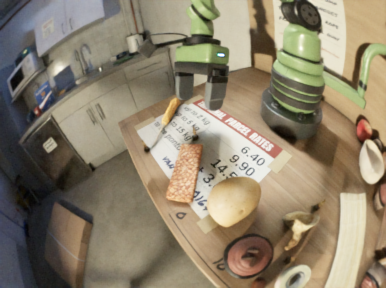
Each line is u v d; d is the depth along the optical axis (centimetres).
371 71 11.7
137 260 78.8
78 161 122.9
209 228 19.7
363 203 10.8
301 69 21.1
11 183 80.1
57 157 104.3
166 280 66.7
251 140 30.9
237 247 13.4
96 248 82.3
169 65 134.3
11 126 55.9
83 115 110.0
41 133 82.7
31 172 93.9
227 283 12.6
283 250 14.3
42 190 112.7
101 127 127.4
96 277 58.5
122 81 117.4
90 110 112.4
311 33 15.8
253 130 32.9
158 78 135.9
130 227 100.1
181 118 39.6
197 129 35.7
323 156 24.1
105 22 110.3
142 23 137.6
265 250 11.6
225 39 66.7
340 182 18.3
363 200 11.2
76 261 59.4
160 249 86.3
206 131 34.8
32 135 75.1
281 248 14.7
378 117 14.6
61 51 95.5
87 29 101.9
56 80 110.4
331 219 14.2
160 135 36.0
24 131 72.9
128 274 68.2
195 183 24.6
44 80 97.2
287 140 29.3
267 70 56.1
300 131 27.0
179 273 71.2
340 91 19.6
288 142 28.8
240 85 49.1
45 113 79.4
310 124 25.2
